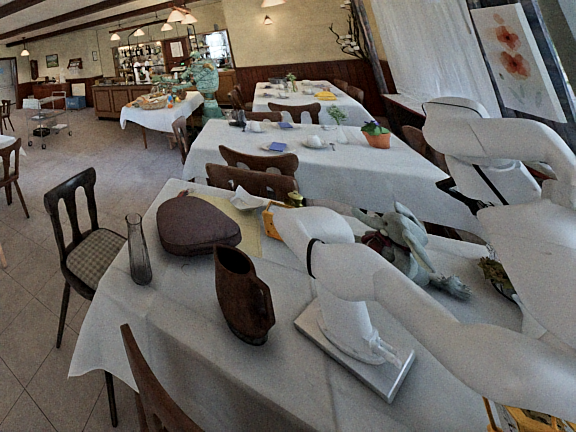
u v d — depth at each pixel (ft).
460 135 1.534
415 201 4.036
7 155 7.956
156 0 16.478
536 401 1.075
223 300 2.240
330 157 4.990
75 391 3.689
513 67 4.507
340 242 2.003
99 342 2.673
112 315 2.650
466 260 2.577
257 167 5.137
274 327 2.204
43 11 15.350
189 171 6.255
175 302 2.536
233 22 17.478
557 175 1.293
